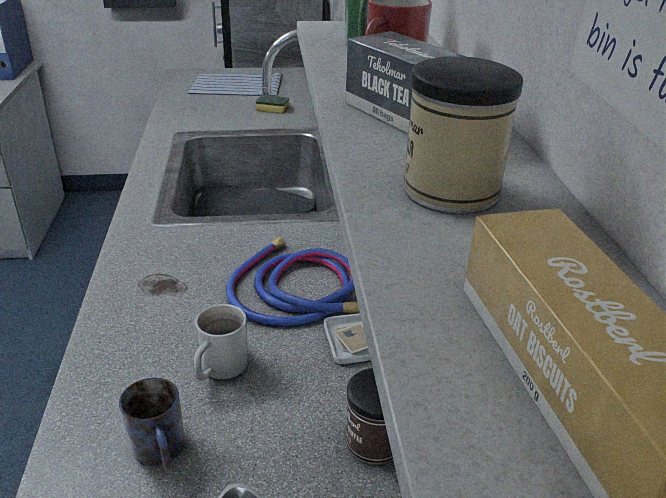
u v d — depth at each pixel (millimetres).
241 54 2475
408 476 308
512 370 372
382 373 368
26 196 2816
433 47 673
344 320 1136
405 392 355
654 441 253
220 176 1883
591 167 532
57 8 2902
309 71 835
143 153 1715
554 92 594
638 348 300
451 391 357
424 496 299
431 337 395
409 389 357
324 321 1117
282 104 1965
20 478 1891
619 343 303
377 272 452
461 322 408
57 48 3001
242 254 1315
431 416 341
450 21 910
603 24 500
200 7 2975
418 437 328
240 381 1011
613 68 489
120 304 1166
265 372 1029
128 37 3012
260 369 1035
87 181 3393
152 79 3137
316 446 907
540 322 335
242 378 1017
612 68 490
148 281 1228
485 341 393
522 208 537
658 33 429
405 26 753
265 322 1120
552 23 591
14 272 2782
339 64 862
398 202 540
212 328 1036
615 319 318
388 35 709
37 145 2976
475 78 483
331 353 1072
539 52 622
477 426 335
